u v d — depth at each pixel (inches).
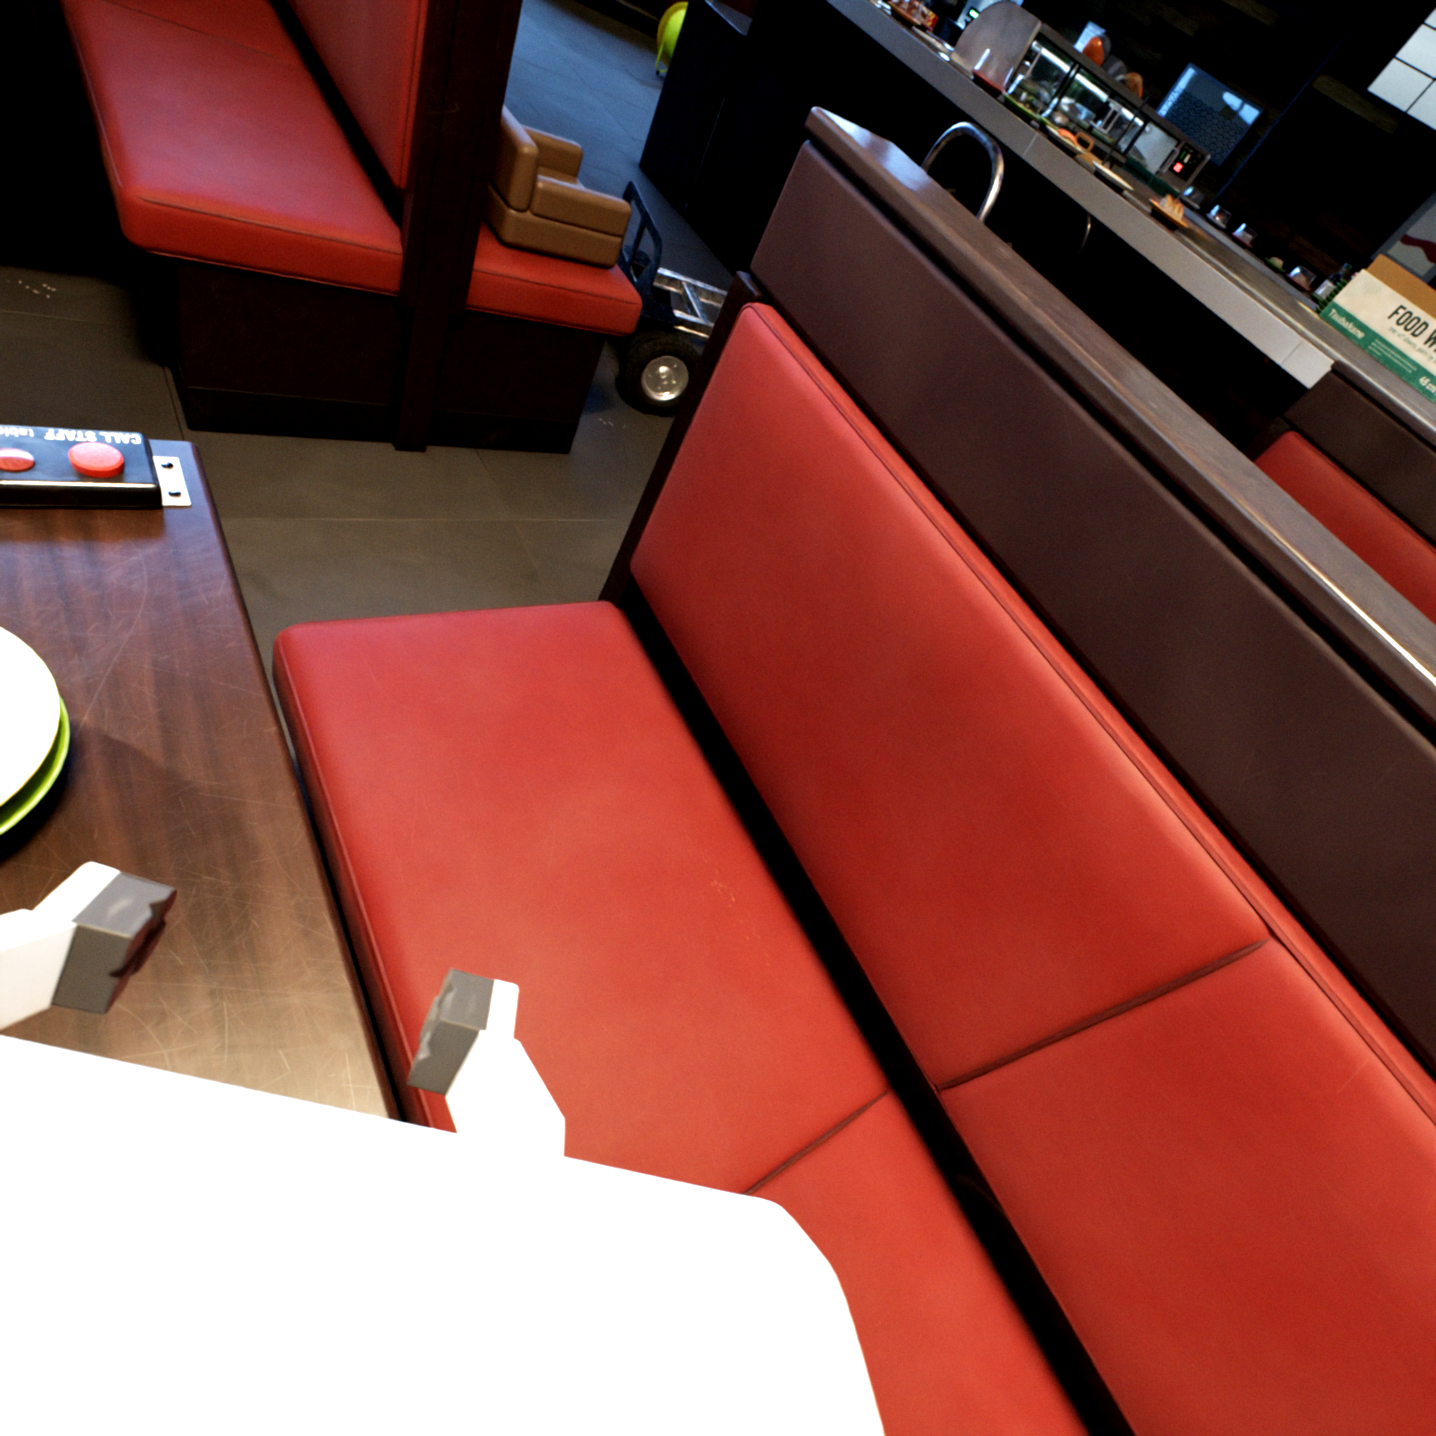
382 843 29.11
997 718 24.14
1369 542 69.76
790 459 29.34
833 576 28.51
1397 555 68.44
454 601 61.96
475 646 36.68
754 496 31.16
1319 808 19.06
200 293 53.79
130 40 57.73
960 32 243.48
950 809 26.04
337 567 58.88
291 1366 3.29
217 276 53.48
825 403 28.15
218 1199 3.69
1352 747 18.36
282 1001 14.92
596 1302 4.16
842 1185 28.70
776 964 33.28
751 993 31.90
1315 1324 19.62
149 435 58.71
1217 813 20.93
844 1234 27.63
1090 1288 24.68
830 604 28.83
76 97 81.90
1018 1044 25.50
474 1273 3.98
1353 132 221.17
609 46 204.78
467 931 28.34
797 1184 28.05
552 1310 4.01
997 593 24.14
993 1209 30.28
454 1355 3.62
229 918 15.39
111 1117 3.76
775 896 35.66
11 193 68.39
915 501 25.90
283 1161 3.98
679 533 35.51
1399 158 214.66
